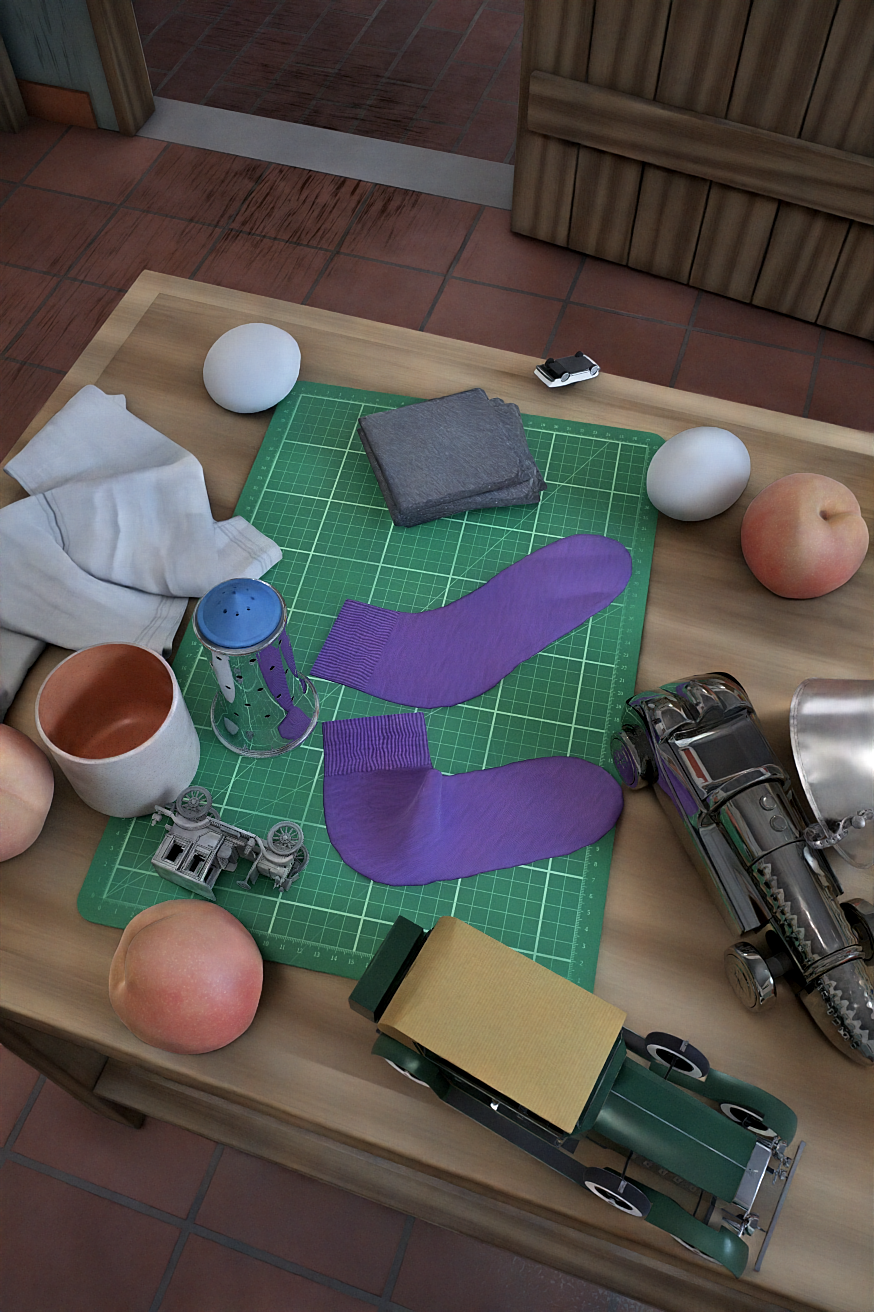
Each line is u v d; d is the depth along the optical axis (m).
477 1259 1.244
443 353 0.890
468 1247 1.251
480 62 2.584
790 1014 0.603
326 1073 0.589
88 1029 0.602
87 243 2.233
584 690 0.713
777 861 0.584
